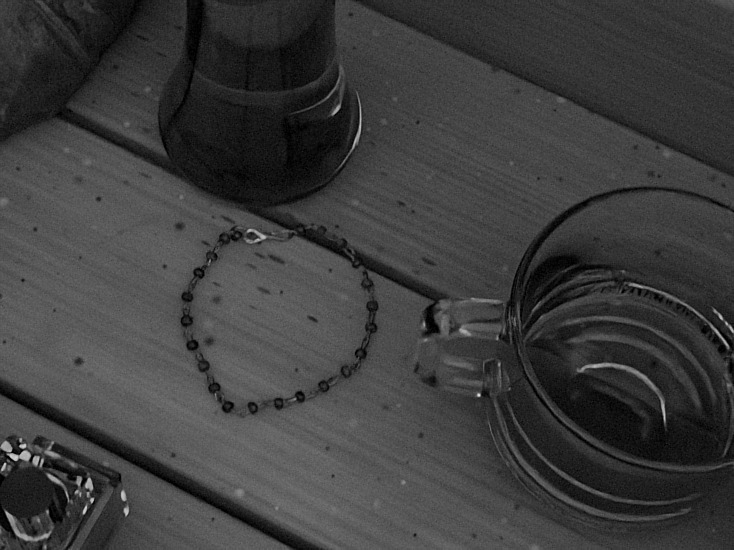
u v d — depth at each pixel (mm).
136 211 487
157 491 444
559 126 515
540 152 510
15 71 471
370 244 488
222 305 474
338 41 524
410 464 455
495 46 522
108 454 449
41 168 491
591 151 512
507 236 494
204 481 448
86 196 488
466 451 458
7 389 465
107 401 456
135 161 495
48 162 493
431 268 486
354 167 501
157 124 503
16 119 481
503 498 452
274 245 485
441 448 458
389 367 469
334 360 468
